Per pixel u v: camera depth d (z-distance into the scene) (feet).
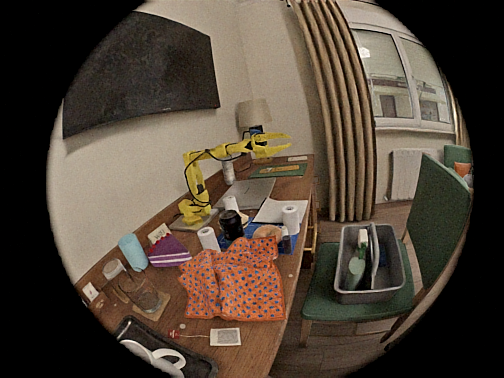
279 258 1.407
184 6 2.013
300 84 5.179
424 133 4.220
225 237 1.534
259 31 4.724
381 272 1.759
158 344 0.590
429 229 1.264
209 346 0.665
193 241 1.812
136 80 1.459
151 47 1.520
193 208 2.104
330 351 1.805
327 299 1.709
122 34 0.958
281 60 5.016
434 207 1.228
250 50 5.117
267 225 1.740
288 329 2.582
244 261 1.302
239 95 4.733
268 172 3.623
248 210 2.323
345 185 5.569
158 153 2.165
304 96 5.296
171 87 2.058
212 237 1.500
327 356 1.710
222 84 3.832
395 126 4.681
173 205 2.327
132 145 1.736
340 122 4.593
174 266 1.429
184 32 2.058
